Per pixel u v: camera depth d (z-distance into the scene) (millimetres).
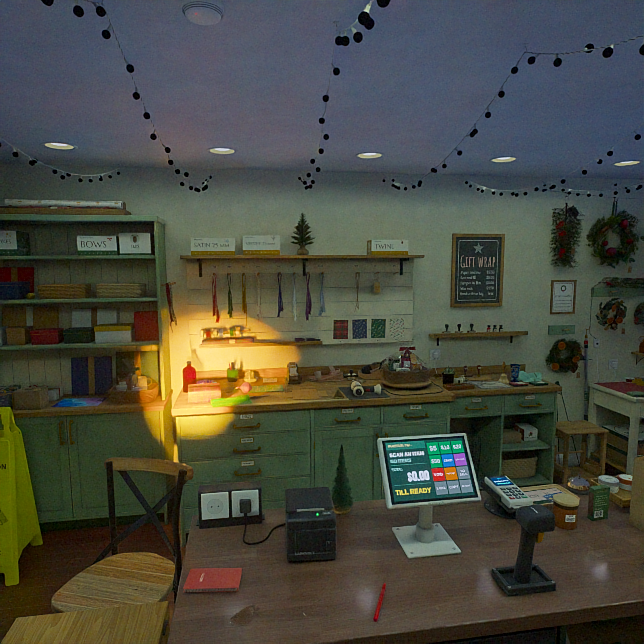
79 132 2525
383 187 3706
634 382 4113
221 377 3658
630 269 4072
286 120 2338
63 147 2870
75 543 3099
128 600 1896
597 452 4176
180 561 2116
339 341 3771
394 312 3815
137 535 3187
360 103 2098
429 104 2117
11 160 3178
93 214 3162
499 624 1147
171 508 3479
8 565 2690
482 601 1205
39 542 3077
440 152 3025
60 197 3355
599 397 4056
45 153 2988
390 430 3181
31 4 1291
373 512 1642
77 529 3264
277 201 3592
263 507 3104
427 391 3281
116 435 3195
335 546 1367
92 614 1564
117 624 1520
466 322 3944
